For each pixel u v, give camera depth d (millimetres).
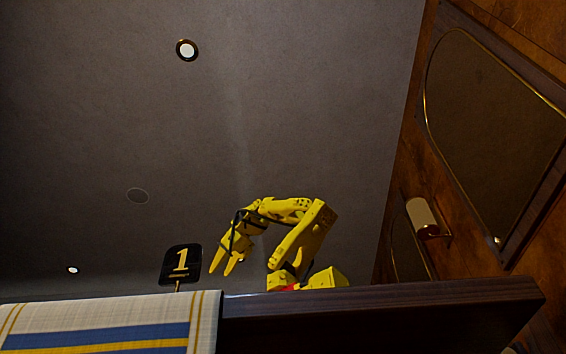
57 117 2373
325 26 1802
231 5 1720
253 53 1883
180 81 2230
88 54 2095
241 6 1724
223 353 404
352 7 1745
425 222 1678
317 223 590
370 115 2168
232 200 2962
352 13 1764
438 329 381
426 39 1757
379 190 2607
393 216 2461
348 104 2111
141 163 2663
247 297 370
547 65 977
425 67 1741
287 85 2015
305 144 2300
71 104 2312
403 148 2215
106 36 2029
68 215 3016
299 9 1743
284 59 1911
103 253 3386
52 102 2298
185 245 616
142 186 2820
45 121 2391
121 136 2493
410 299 356
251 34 1816
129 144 2542
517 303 349
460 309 352
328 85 2024
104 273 3609
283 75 1973
